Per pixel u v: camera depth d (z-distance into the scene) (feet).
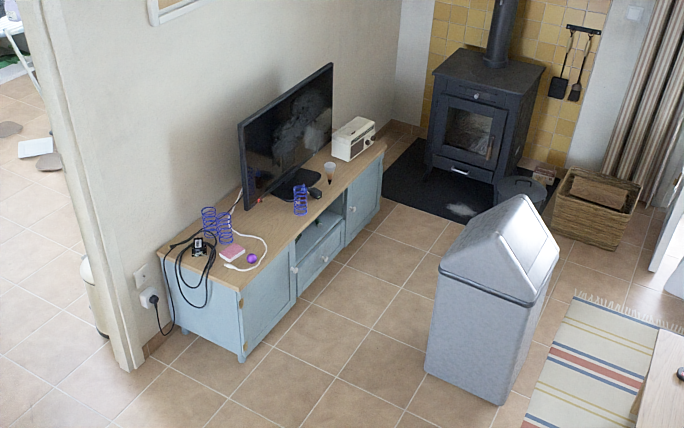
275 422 8.638
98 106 7.124
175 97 8.182
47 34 6.273
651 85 11.121
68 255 11.252
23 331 9.827
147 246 8.659
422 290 10.750
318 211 9.620
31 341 9.672
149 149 8.071
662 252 10.946
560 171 13.487
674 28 10.484
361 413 8.782
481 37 12.837
